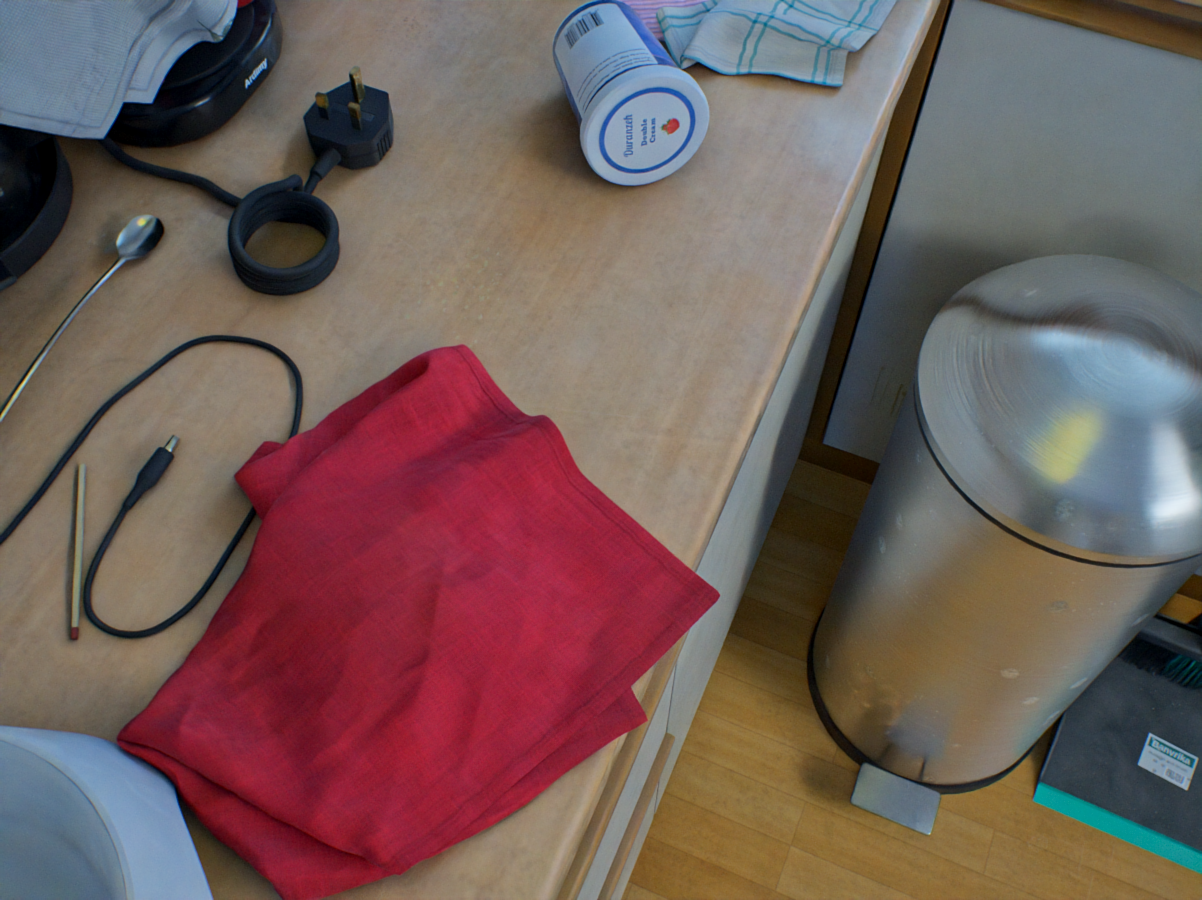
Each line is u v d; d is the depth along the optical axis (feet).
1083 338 3.141
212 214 2.406
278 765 1.766
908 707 4.224
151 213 2.406
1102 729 4.902
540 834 1.775
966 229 3.875
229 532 2.032
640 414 2.165
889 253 4.095
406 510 1.960
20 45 1.982
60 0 1.978
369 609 1.847
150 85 2.351
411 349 2.236
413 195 2.438
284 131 2.530
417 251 2.361
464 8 2.741
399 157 2.493
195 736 1.757
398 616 1.845
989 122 3.518
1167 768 4.818
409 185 2.452
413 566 1.904
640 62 2.296
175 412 2.158
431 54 2.659
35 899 1.667
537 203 2.430
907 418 3.465
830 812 4.730
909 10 2.753
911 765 4.594
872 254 4.135
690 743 4.869
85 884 1.671
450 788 1.779
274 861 1.684
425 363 2.138
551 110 2.570
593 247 2.371
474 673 1.836
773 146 2.521
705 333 2.262
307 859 1.700
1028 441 3.062
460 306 2.290
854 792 4.538
